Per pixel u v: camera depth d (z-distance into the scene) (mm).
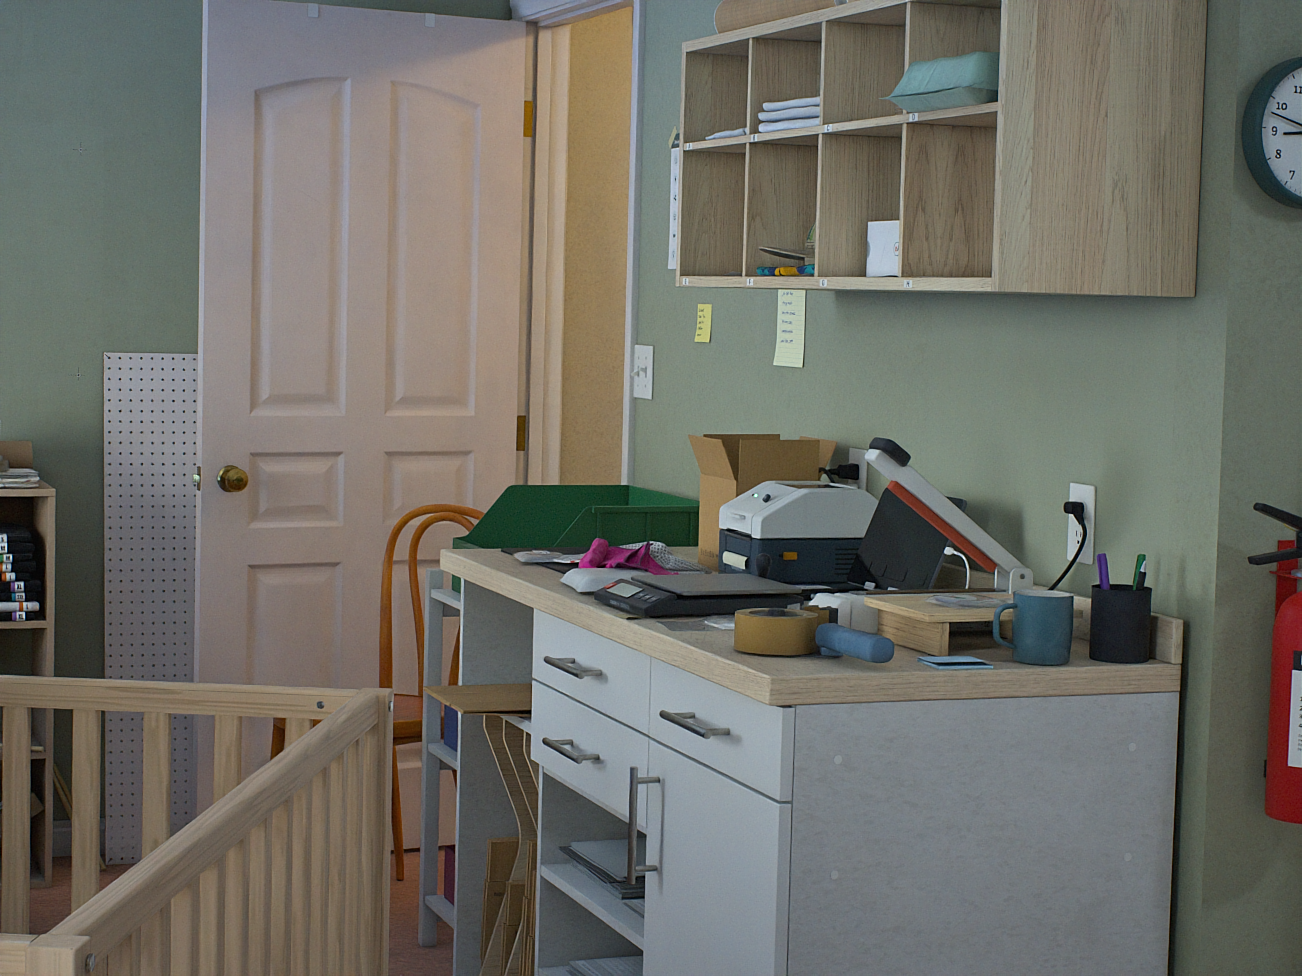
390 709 3132
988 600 3442
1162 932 3388
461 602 4612
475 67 6102
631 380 5430
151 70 5986
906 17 3520
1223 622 3332
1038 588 3697
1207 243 3340
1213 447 3327
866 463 4330
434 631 5253
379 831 3141
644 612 3680
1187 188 3347
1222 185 3307
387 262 6030
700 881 3432
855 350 4379
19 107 5887
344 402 6003
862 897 3227
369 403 6034
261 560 5930
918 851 3249
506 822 4664
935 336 4090
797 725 3176
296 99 5889
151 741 3161
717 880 3374
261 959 2576
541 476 6307
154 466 6029
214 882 2377
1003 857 3294
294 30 5869
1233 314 3300
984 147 3566
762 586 3788
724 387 4952
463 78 6089
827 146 3796
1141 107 3313
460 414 6156
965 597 3446
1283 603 3301
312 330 5951
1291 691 3266
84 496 6009
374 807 3139
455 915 4651
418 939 5323
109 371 5997
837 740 3197
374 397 6039
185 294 6055
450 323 6125
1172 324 3421
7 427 5934
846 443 4414
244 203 5842
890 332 4248
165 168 6015
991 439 3910
